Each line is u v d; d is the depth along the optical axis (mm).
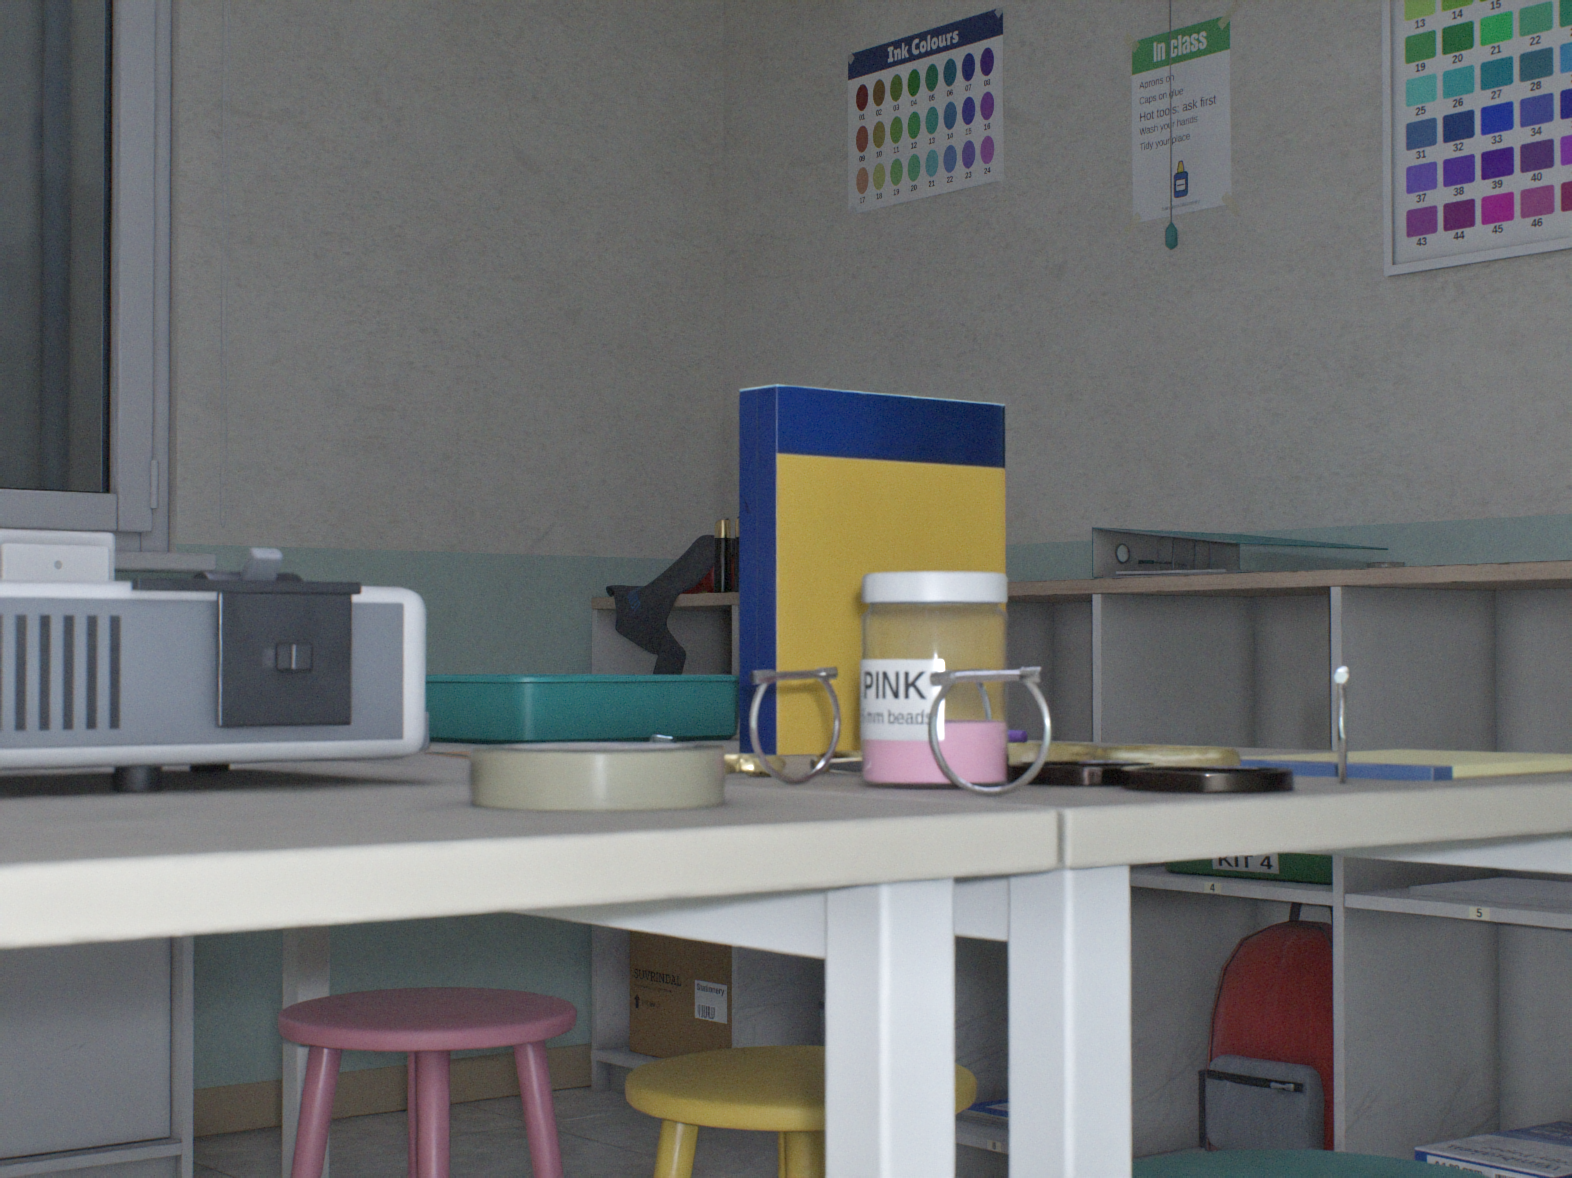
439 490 4434
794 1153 1981
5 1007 3546
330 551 4295
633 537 4696
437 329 4438
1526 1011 3343
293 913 789
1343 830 1115
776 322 4706
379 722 1203
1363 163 3601
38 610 1098
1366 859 3207
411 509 4397
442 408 4441
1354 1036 3185
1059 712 4064
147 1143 3640
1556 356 3337
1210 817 1060
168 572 4083
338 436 4310
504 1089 4484
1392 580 3121
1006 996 3993
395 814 971
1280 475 3716
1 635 1087
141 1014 3674
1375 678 3227
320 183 4299
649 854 876
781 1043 4254
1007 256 4199
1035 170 4148
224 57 4191
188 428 4135
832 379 4569
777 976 4252
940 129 4339
